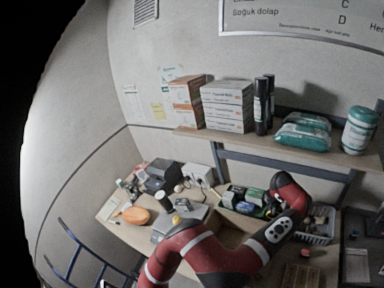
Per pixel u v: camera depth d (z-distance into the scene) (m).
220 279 0.341
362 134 0.564
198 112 0.615
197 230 0.375
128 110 0.886
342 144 0.640
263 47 0.587
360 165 0.596
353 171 0.890
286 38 0.552
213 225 0.845
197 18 0.495
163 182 0.982
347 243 1.027
